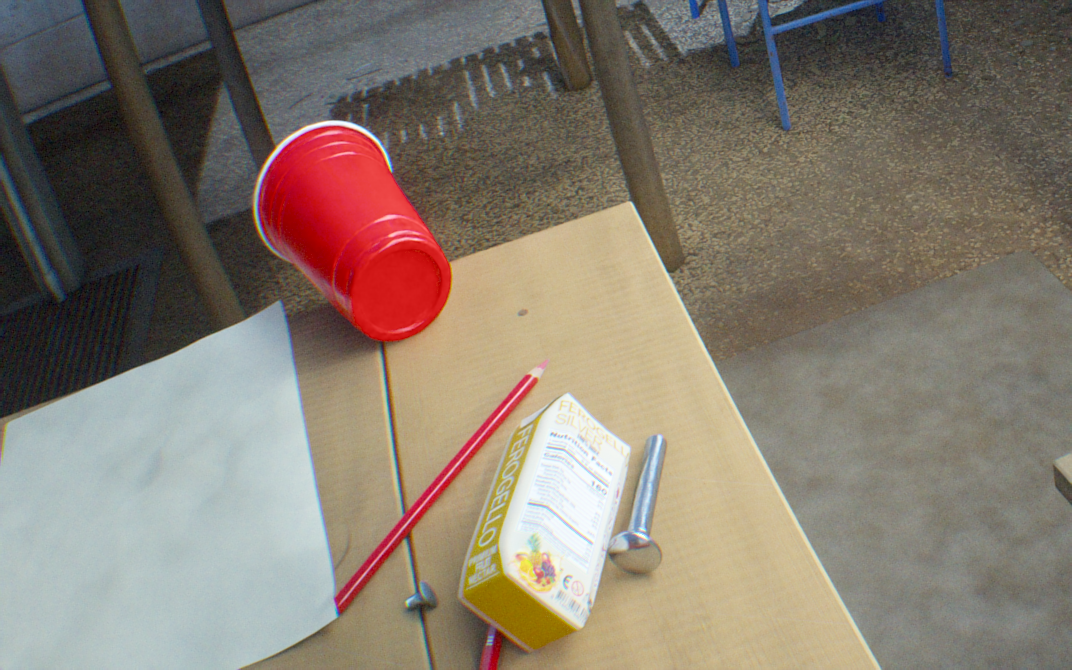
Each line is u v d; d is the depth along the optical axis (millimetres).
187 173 2585
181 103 2972
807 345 1791
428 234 630
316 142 660
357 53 3053
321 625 450
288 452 557
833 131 2342
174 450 564
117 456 560
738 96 2519
